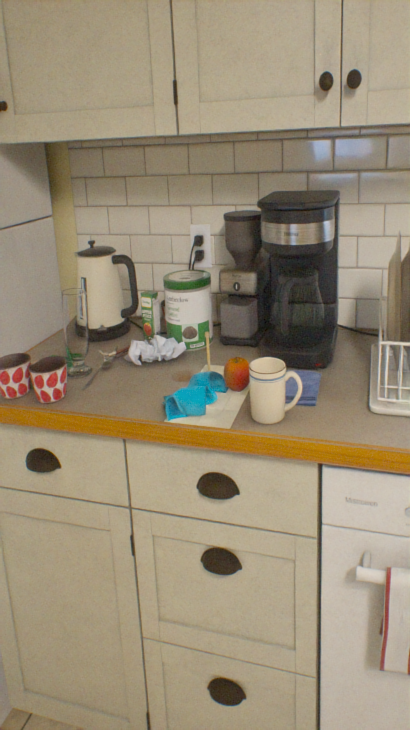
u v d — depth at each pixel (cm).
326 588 111.2
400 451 97.3
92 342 157.4
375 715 115.3
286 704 123.5
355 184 148.4
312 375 125.9
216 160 157.8
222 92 121.3
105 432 114.8
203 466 113.5
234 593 120.1
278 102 117.6
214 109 121.9
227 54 119.0
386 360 118.9
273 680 121.9
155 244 169.7
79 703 143.4
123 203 169.6
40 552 134.1
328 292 143.3
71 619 136.7
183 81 122.3
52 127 134.3
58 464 124.3
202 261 166.0
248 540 114.7
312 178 151.3
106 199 170.8
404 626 100.3
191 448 113.2
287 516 110.6
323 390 121.5
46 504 128.6
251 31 116.4
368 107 112.8
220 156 157.2
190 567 121.9
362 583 108.5
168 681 132.3
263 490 110.7
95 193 171.4
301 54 114.7
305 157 150.5
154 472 117.4
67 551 131.4
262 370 113.0
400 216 147.1
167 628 127.2
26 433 125.1
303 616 115.4
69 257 180.4
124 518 122.9
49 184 175.9
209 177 159.6
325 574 110.5
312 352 130.5
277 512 111.0
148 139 162.2
